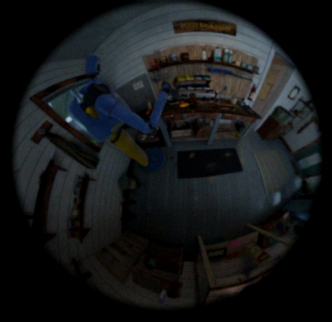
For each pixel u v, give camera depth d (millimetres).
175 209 945
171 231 733
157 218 909
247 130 749
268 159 628
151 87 837
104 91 195
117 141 613
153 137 1466
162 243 567
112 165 1008
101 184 720
